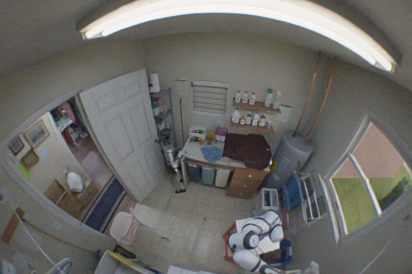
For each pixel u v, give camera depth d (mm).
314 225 947
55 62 532
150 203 2059
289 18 231
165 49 1562
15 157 624
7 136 231
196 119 2122
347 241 379
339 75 883
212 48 1431
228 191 2076
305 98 1419
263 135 1962
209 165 1828
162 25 799
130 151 1615
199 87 1787
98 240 1033
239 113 1866
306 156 1313
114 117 1268
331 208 786
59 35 266
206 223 1801
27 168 820
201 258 1333
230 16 558
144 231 1628
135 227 1325
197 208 2023
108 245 1184
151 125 1836
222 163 1697
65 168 1625
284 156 1515
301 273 484
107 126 1209
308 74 1227
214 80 1681
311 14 152
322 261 516
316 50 928
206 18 647
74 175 1630
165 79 1840
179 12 307
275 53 1244
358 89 614
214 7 276
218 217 1879
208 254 1382
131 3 215
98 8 218
